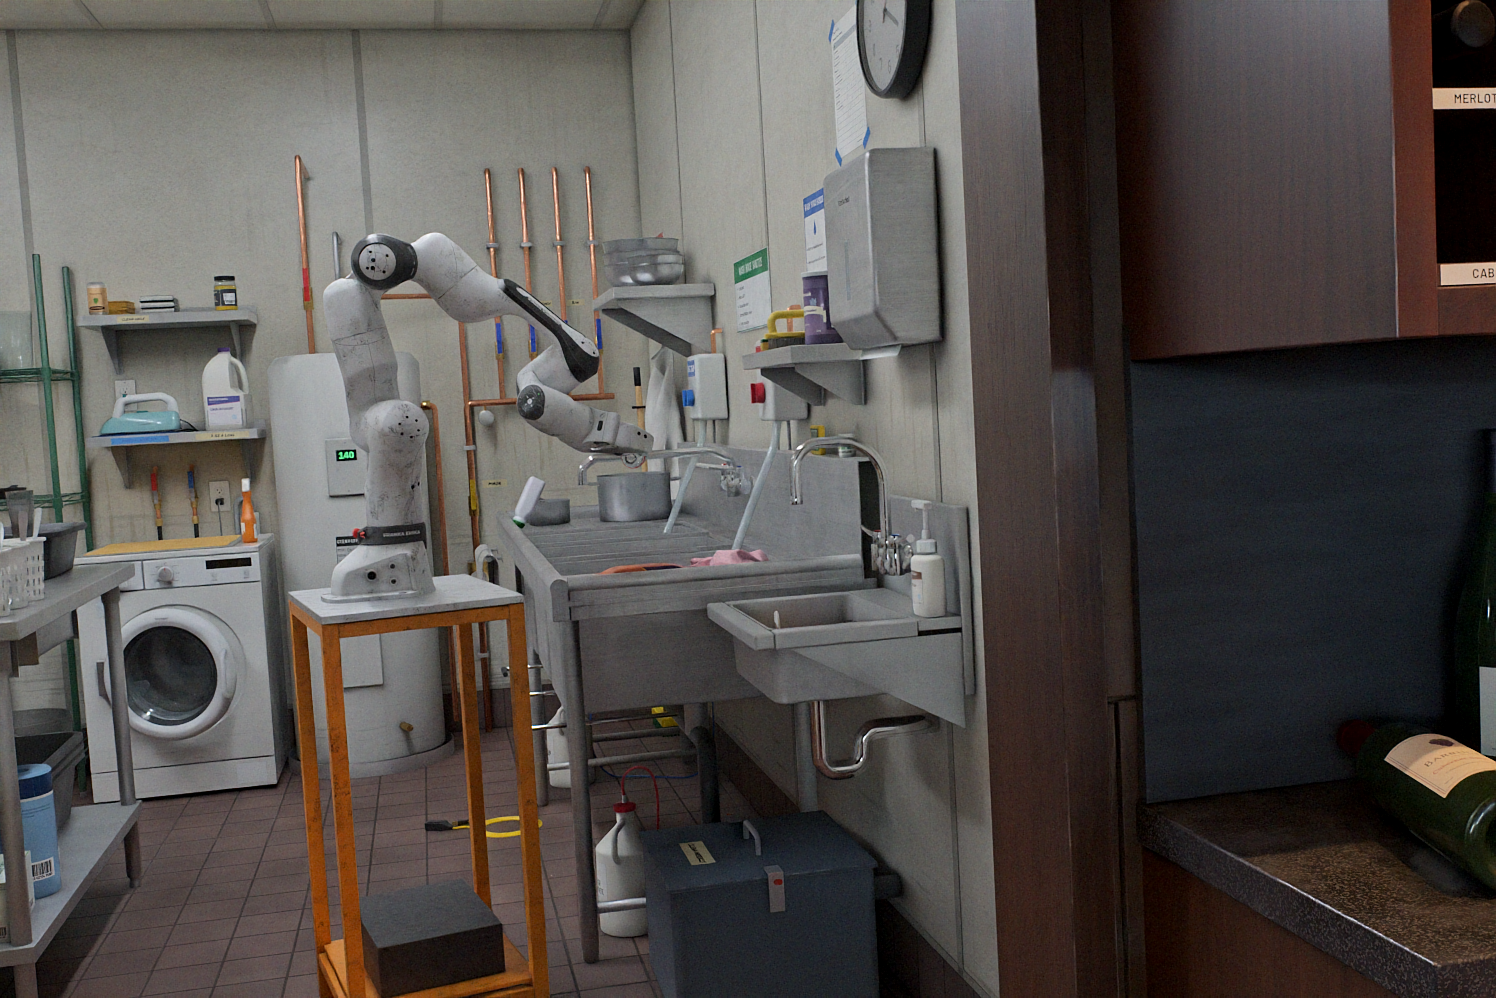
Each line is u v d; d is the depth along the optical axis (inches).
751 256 156.90
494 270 223.49
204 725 192.09
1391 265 34.11
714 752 137.12
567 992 124.08
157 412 207.41
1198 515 47.77
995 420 51.12
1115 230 47.16
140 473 216.50
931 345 104.23
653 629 132.34
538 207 227.03
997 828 53.64
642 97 221.19
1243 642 48.38
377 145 221.27
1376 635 49.47
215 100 215.91
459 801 187.44
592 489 231.30
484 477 227.51
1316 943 38.65
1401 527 49.45
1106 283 47.20
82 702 216.50
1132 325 46.63
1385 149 34.03
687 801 181.49
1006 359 49.79
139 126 213.83
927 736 111.31
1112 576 47.82
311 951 137.07
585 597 113.39
